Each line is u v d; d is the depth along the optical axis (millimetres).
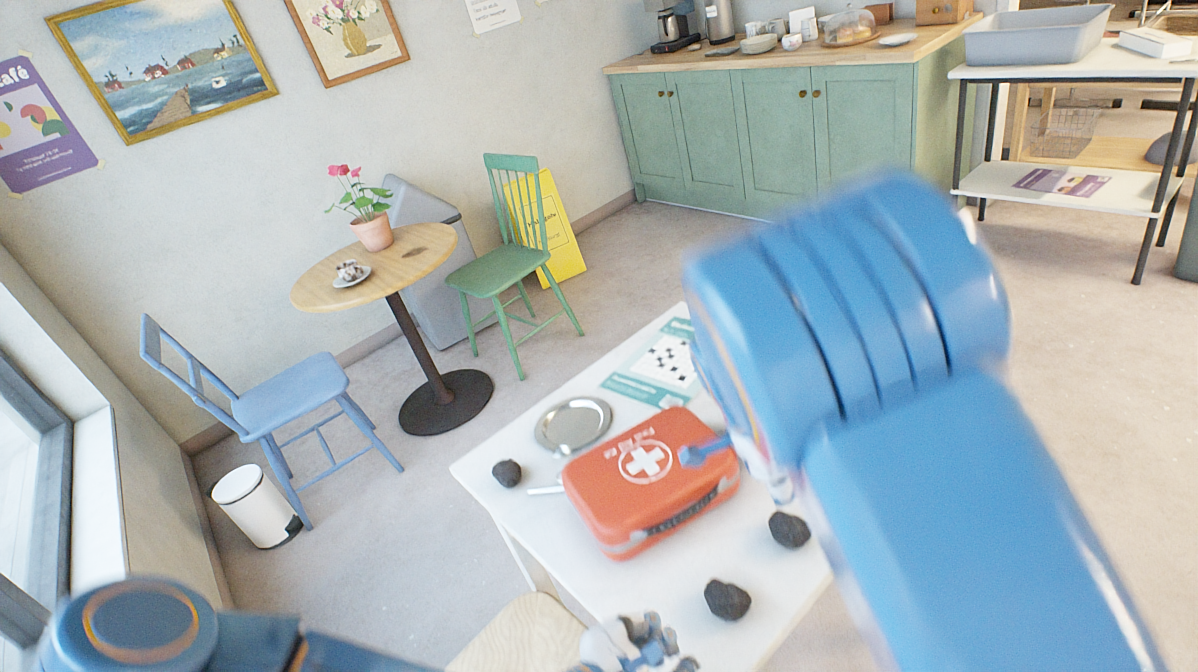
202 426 2776
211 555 2093
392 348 3198
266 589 1992
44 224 2217
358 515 2187
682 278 230
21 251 2196
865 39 2521
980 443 181
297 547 2123
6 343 1916
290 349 2935
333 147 2795
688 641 767
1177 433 1651
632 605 828
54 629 352
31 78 2075
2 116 2054
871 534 182
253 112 2548
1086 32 1969
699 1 3541
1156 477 1560
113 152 2288
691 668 657
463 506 2100
